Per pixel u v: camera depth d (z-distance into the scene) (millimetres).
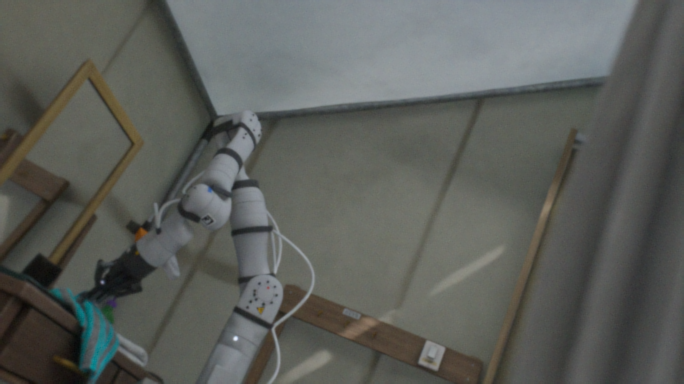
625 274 289
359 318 2524
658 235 298
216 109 3021
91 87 2031
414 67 2828
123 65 2369
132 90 2447
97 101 2076
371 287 2661
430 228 2744
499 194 2771
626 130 342
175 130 2803
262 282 1725
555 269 315
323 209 2814
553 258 318
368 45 2694
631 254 293
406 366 2525
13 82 1938
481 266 2652
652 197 305
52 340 1495
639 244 298
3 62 1885
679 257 279
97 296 1658
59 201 2095
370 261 2702
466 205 2767
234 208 1785
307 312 2551
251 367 2565
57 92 2122
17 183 1919
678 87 324
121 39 2311
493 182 2797
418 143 2912
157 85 2567
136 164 2620
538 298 312
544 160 2824
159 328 2662
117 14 2249
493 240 2692
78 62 2155
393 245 2725
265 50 2691
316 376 2527
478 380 2470
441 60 2796
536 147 2851
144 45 2441
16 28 1897
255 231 1771
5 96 1930
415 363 2439
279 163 2927
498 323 2553
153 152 2700
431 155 2882
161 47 2535
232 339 1673
